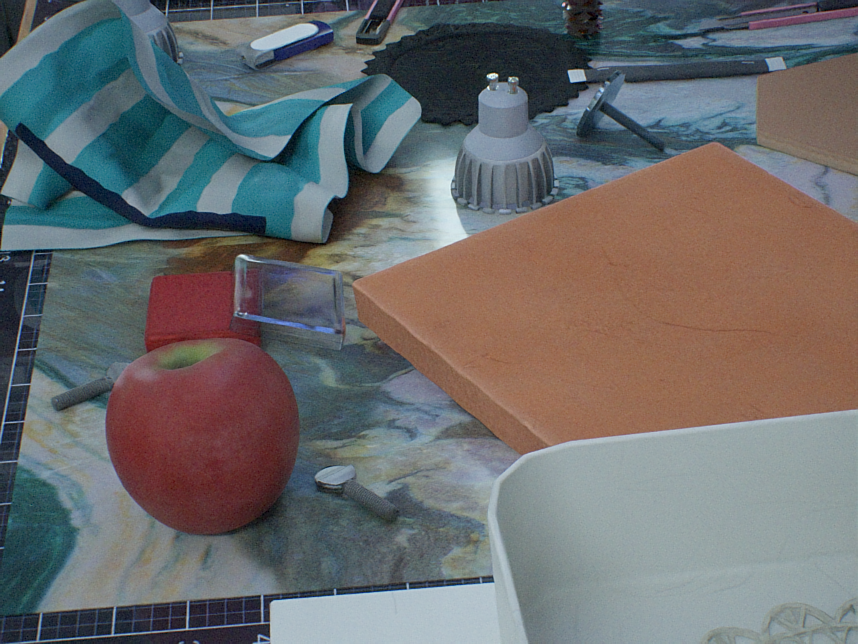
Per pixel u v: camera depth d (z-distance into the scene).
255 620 0.642
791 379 0.711
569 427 0.692
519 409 0.703
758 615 0.484
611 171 0.888
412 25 1.030
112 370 0.758
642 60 0.984
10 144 0.934
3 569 0.668
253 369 0.654
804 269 0.775
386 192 0.880
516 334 0.743
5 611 0.649
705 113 0.933
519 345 0.737
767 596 0.490
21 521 0.689
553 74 0.972
